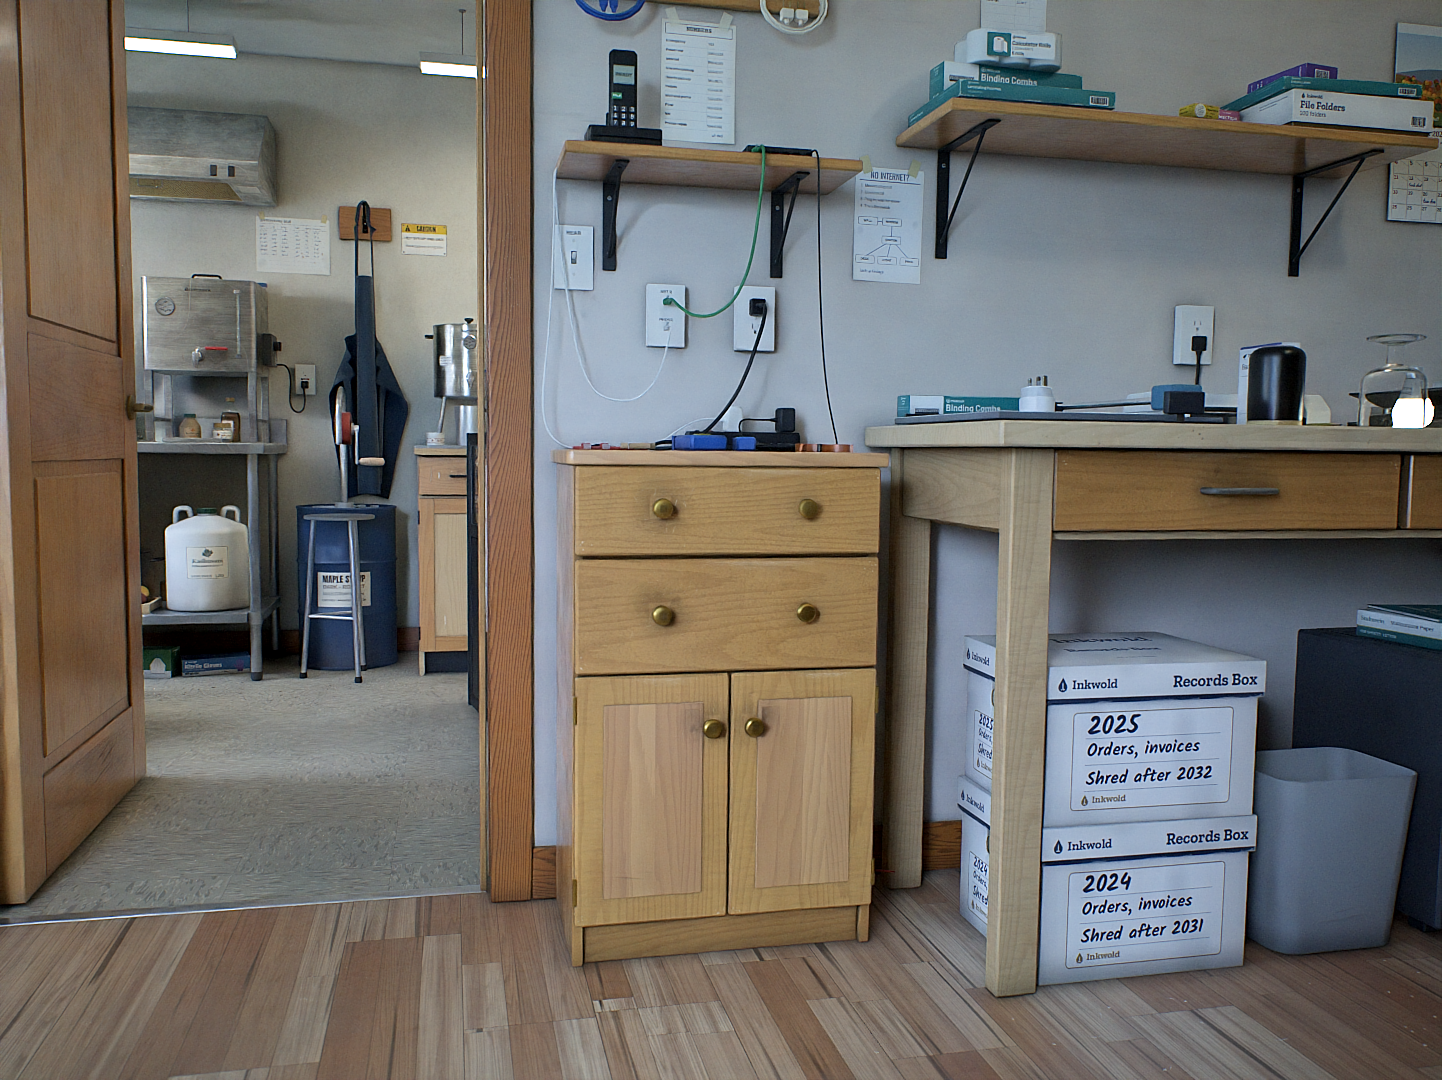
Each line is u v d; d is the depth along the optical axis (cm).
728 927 198.0
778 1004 179.3
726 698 191.3
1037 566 177.6
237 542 424.7
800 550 192.0
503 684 214.9
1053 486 177.8
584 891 188.7
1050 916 185.8
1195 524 183.2
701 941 197.2
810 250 222.7
